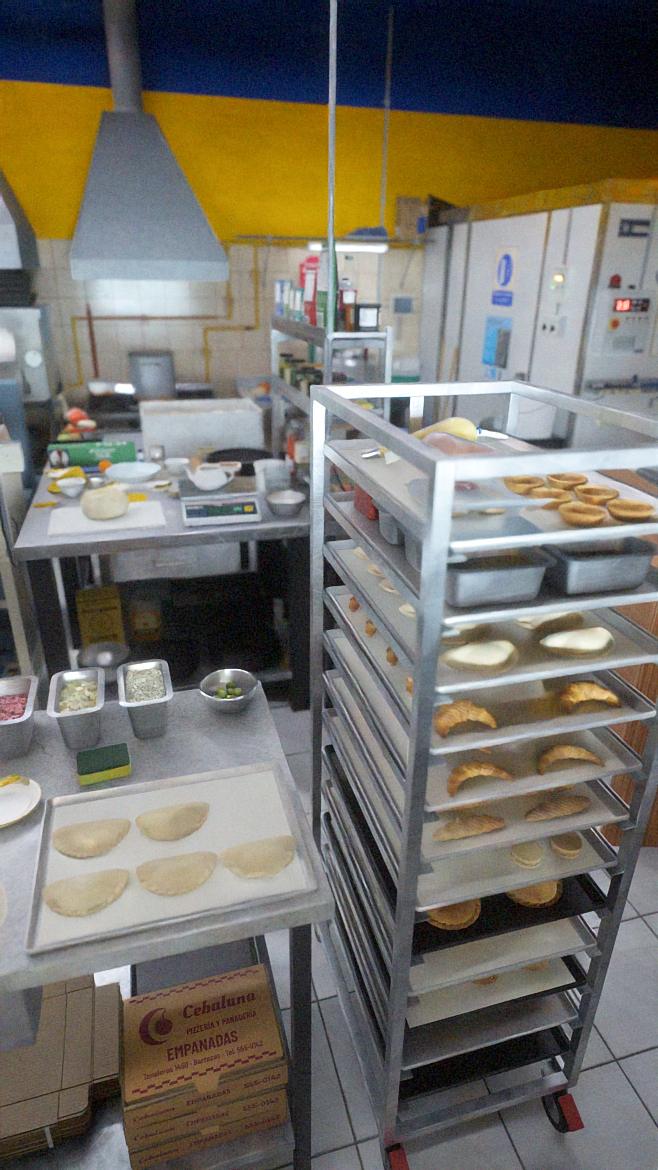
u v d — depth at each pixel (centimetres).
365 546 118.3
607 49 549.1
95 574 439.2
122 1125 136.3
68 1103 134.2
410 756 100.4
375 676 120.4
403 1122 143.3
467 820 116.9
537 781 113.4
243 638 309.4
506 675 102.4
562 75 548.0
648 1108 160.0
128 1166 130.1
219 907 103.4
